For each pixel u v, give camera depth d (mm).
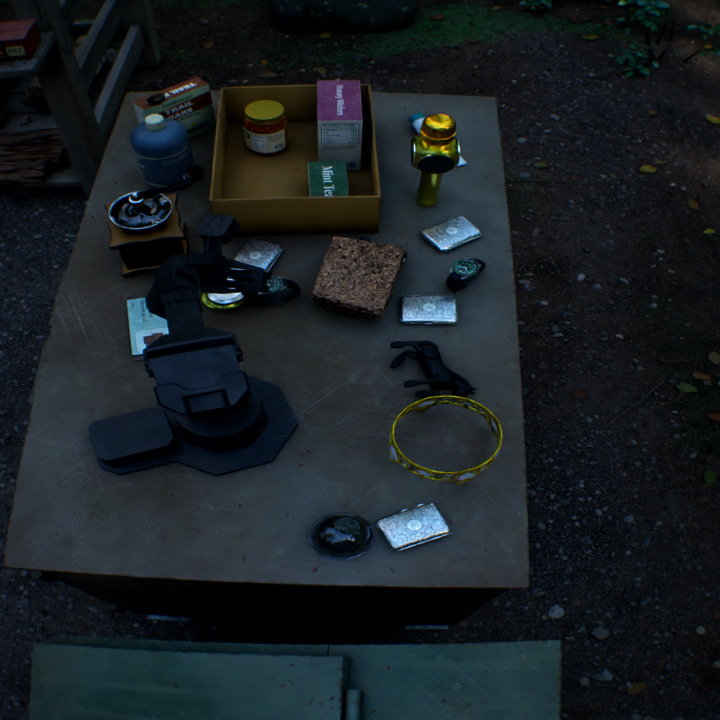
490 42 3318
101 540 1297
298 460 1376
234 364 982
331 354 1475
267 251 1560
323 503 1340
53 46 2086
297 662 1082
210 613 1880
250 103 1684
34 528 1303
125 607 1859
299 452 1383
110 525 1311
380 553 1301
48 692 1182
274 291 1460
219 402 994
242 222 1552
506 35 3344
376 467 1373
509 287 1554
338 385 1445
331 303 1456
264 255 1555
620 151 3003
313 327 1501
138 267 1538
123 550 1291
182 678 1124
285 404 1415
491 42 3318
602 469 2376
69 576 1394
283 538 1309
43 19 1975
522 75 3203
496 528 1325
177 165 1581
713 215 2861
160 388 967
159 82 3147
